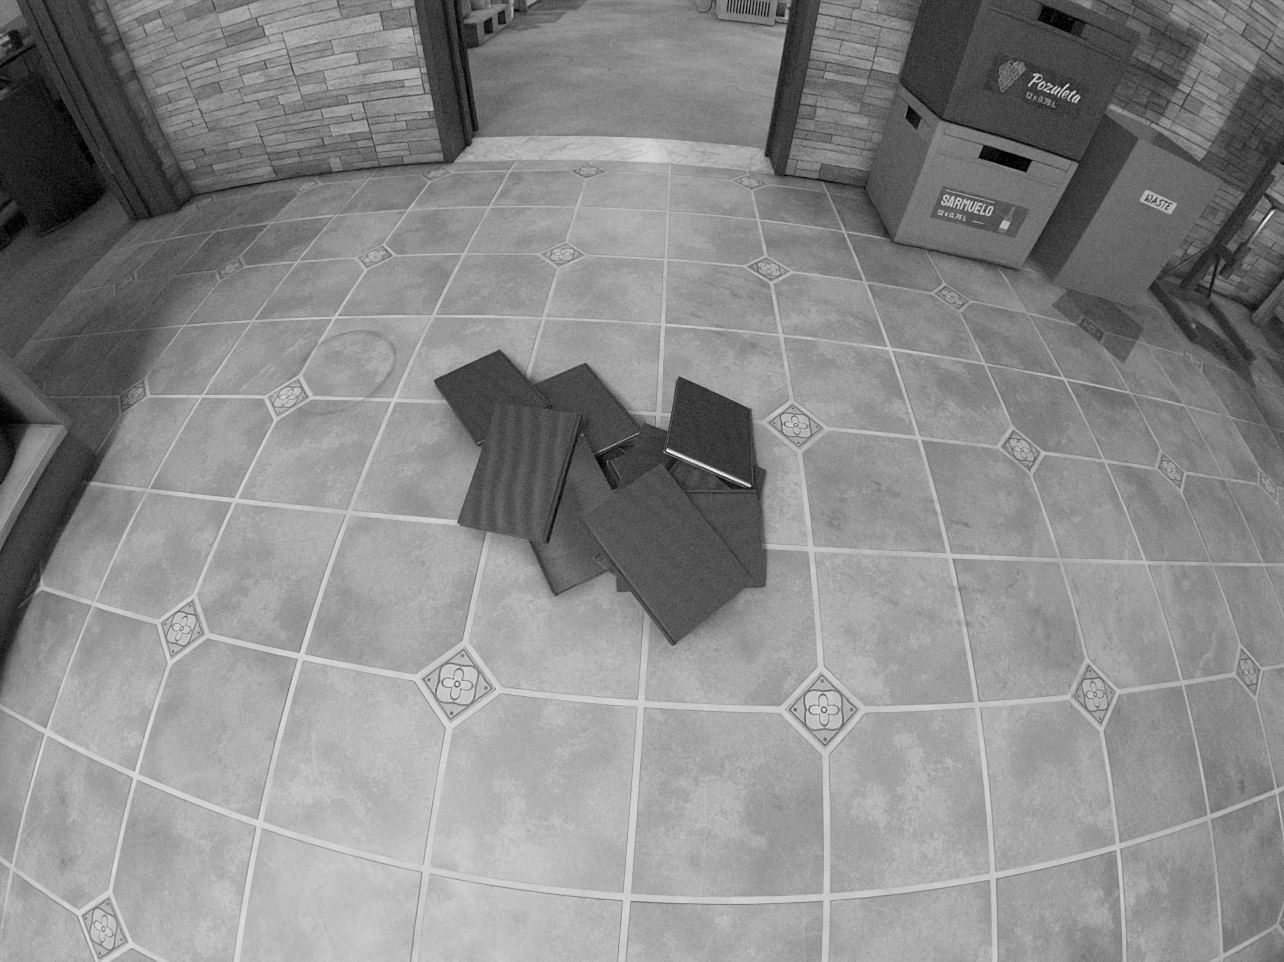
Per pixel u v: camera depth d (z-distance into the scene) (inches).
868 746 22.42
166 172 49.79
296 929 16.92
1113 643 24.60
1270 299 45.24
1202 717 21.42
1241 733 20.40
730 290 40.58
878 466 31.39
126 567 26.13
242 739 21.51
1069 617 25.67
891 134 44.64
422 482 30.14
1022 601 26.34
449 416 32.90
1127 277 42.29
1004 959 16.14
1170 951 14.41
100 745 20.10
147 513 28.35
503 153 55.63
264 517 28.54
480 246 43.81
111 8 32.09
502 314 38.46
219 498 29.22
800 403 34.05
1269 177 31.33
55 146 49.47
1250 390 39.40
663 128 60.55
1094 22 24.41
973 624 25.68
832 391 34.77
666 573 25.03
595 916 18.44
